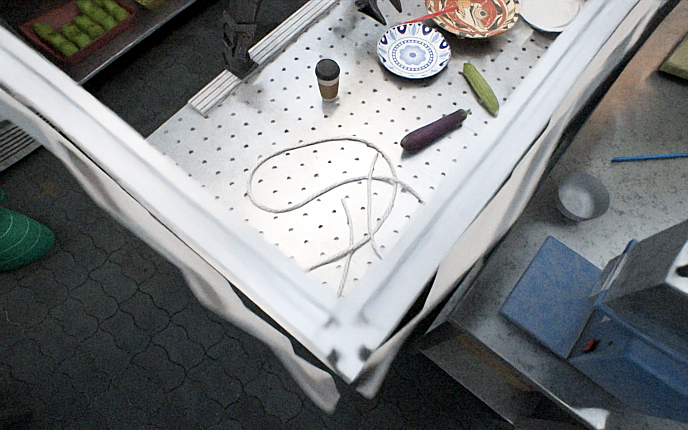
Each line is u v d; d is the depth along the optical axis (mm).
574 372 781
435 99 1076
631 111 1027
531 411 1334
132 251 1805
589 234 894
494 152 351
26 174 1960
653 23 1574
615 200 927
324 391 426
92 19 2006
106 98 2143
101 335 1661
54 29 2023
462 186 338
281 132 1035
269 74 1109
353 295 293
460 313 826
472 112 1060
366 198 961
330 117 1053
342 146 1019
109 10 2021
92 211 1882
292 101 1073
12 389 1585
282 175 986
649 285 521
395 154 1009
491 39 1162
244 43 988
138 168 344
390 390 1582
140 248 1811
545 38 1166
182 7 2107
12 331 1668
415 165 997
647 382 625
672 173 955
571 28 398
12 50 382
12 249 1644
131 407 1555
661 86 1057
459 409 1556
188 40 2304
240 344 1650
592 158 971
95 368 1610
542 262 837
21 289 1737
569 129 1841
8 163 1916
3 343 1651
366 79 1102
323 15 1198
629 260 630
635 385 658
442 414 1549
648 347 607
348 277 885
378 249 911
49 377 1598
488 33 1088
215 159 1003
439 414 1549
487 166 345
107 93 2156
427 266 301
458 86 1093
